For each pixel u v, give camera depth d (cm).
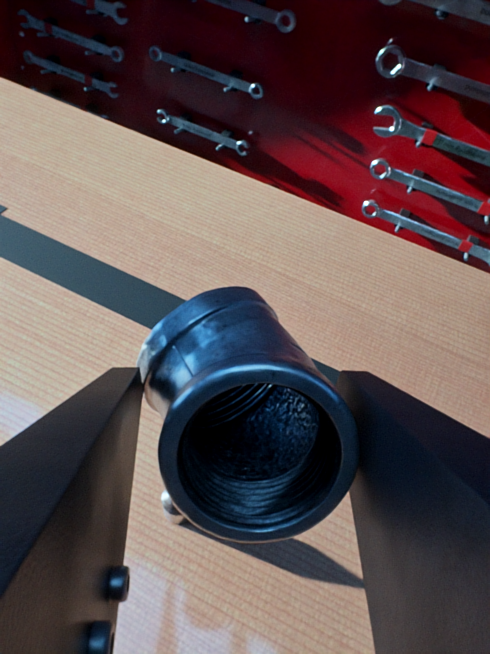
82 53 77.8
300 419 13.3
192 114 76.2
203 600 25.4
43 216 38.7
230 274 37.1
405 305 36.9
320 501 10.8
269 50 65.3
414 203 69.9
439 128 62.4
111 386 10.3
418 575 7.6
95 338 33.2
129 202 40.3
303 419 13.2
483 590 5.9
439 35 56.3
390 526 8.8
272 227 40.1
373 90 62.9
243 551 26.8
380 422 9.4
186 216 40.0
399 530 8.4
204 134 75.0
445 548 6.8
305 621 25.3
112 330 33.6
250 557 26.7
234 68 68.9
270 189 42.5
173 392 11.6
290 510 11.1
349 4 58.1
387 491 9.0
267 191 42.3
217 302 12.1
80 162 42.4
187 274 36.8
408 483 8.1
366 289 37.4
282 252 38.7
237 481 12.3
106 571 8.4
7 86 47.3
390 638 8.7
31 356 32.1
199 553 26.6
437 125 62.3
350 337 34.9
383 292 37.4
